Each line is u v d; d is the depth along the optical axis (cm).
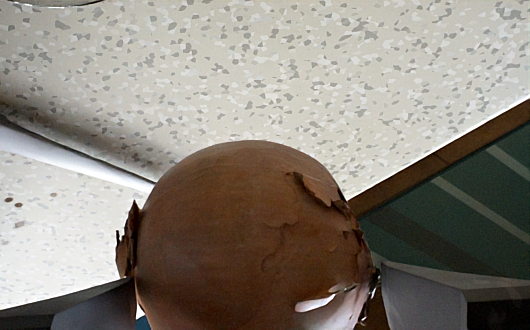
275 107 37.4
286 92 36.8
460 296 22.5
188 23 33.7
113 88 35.9
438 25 34.7
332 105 37.6
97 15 33.1
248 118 37.8
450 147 192.5
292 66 35.7
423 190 202.2
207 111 37.3
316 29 34.4
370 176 41.3
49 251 43.9
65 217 41.9
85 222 42.3
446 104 38.0
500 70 36.8
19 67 34.7
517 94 37.9
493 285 22.8
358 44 35.1
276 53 35.2
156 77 35.7
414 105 38.0
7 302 46.9
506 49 35.9
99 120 37.2
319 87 36.7
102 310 25.9
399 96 37.5
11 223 42.0
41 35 33.6
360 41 35.0
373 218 208.7
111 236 43.3
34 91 35.7
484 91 37.6
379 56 35.7
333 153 39.9
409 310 26.7
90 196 40.9
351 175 41.1
